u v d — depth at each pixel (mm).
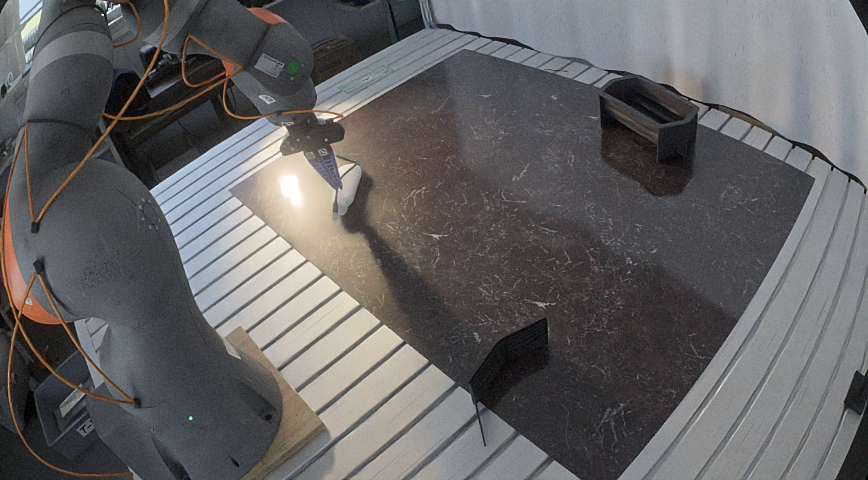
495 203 1037
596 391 719
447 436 721
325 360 854
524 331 754
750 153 997
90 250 480
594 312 814
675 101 1043
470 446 703
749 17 931
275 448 734
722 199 923
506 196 1045
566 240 932
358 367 832
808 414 593
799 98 929
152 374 594
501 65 1440
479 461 685
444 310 878
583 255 900
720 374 687
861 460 1102
